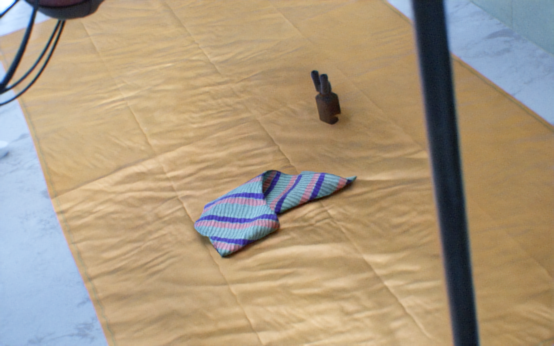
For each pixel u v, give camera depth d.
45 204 1.469
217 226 1.317
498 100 1.450
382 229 1.268
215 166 1.458
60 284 1.310
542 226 1.213
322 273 1.224
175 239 1.337
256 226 1.291
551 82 1.461
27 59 1.871
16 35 1.968
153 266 1.301
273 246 1.284
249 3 1.874
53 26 1.967
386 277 1.195
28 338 1.237
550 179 1.282
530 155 1.330
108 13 1.965
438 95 0.494
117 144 1.562
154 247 1.333
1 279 1.344
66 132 1.624
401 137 1.422
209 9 1.888
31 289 1.314
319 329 1.147
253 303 1.205
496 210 1.254
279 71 1.645
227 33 1.792
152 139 1.554
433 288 1.164
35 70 1.827
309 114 1.521
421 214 1.276
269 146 1.472
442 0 0.463
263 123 1.527
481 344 1.080
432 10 0.463
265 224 1.292
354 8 1.772
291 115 1.529
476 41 1.598
